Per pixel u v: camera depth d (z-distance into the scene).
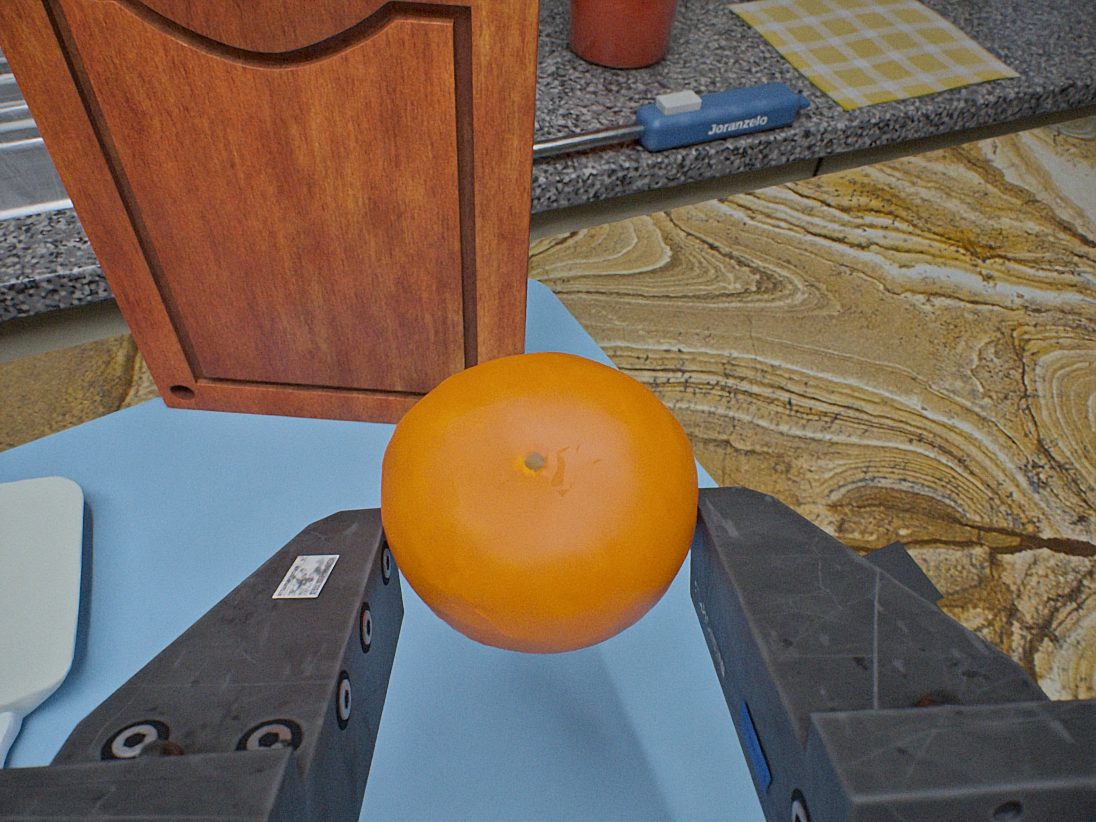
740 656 0.129
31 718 0.266
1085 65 0.647
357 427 0.352
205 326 0.313
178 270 0.292
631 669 0.289
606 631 0.144
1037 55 0.653
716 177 0.558
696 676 0.288
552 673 0.286
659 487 0.140
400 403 0.342
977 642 0.116
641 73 0.597
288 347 0.320
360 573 0.141
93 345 0.377
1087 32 0.687
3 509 0.298
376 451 0.344
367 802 0.256
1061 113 0.680
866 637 0.118
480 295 0.294
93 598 0.295
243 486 0.329
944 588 0.319
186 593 0.298
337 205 0.267
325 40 0.228
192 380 0.337
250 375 0.333
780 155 0.564
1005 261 0.454
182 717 0.110
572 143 0.506
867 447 0.362
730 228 0.459
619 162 0.521
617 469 0.139
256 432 0.347
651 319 0.408
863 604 0.125
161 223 0.276
